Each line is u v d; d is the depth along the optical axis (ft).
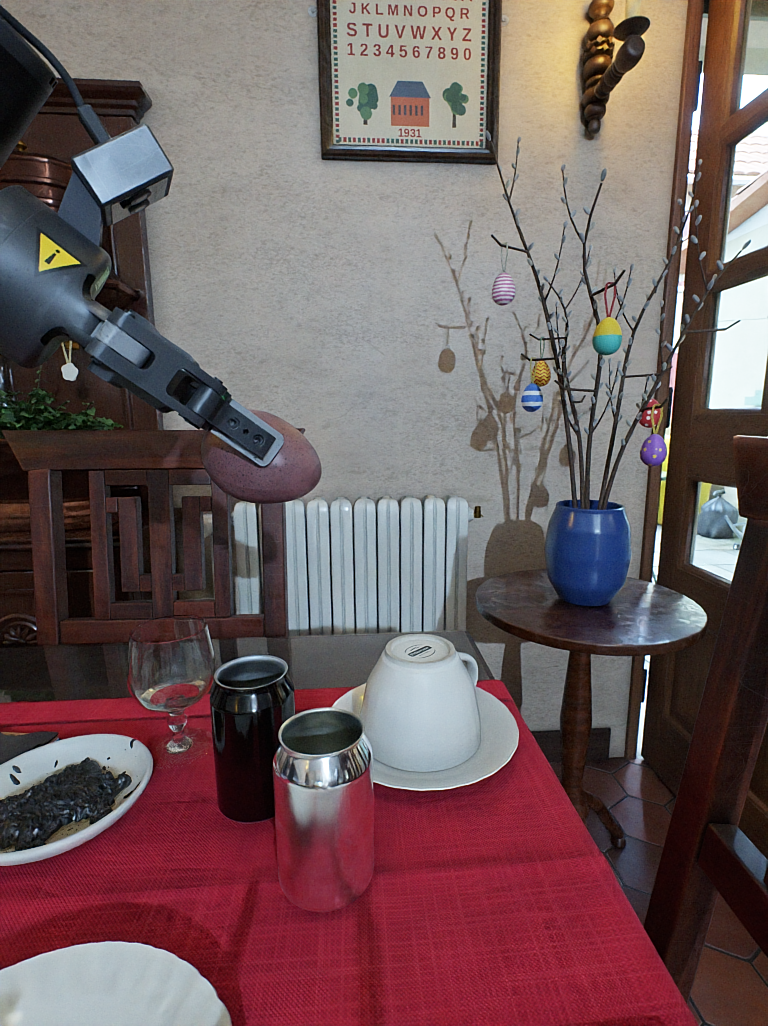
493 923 1.084
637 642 2.895
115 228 4.098
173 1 3.960
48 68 0.763
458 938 1.053
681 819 1.538
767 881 1.252
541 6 4.156
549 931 1.065
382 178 4.294
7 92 0.737
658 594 3.669
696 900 1.507
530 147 4.338
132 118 3.989
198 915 1.105
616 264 4.563
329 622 4.485
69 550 3.602
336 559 4.387
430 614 4.542
